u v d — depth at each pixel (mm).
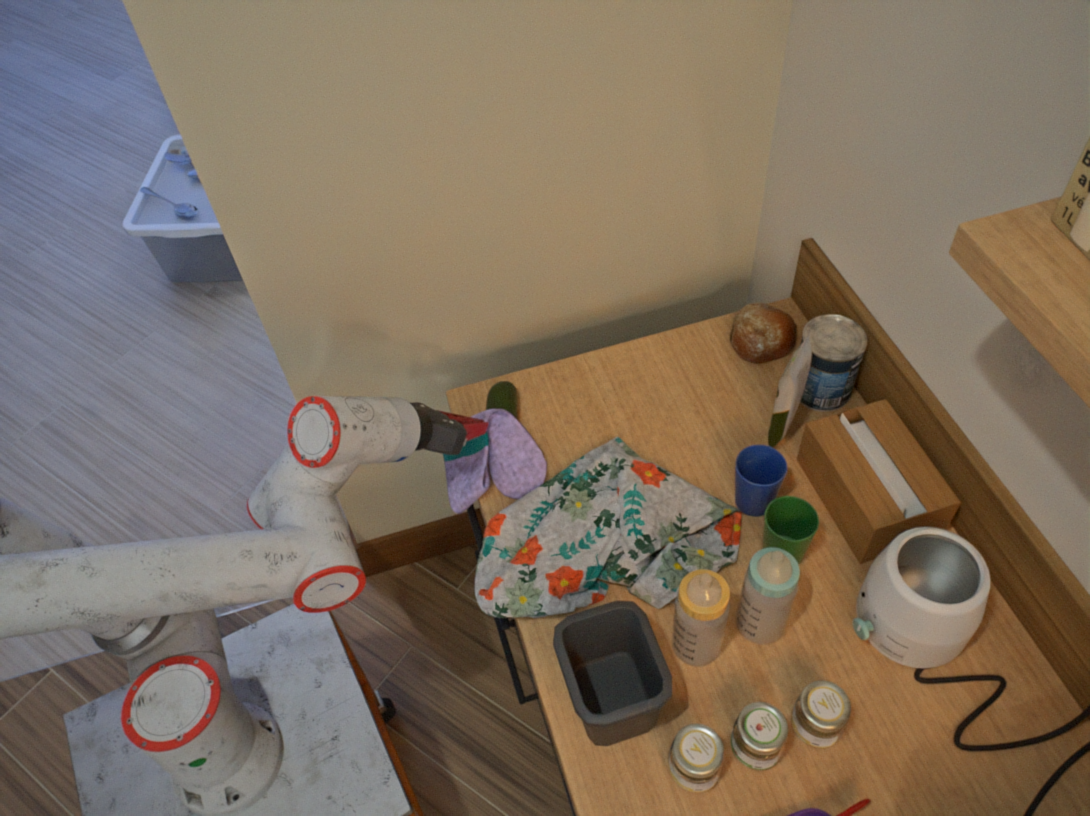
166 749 1049
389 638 1892
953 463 1152
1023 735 1021
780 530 1188
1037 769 997
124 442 2266
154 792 1226
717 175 1457
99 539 2087
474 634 1887
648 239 1514
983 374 1074
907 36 1042
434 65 1171
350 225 1313
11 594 814
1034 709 1039
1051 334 656
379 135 1221
